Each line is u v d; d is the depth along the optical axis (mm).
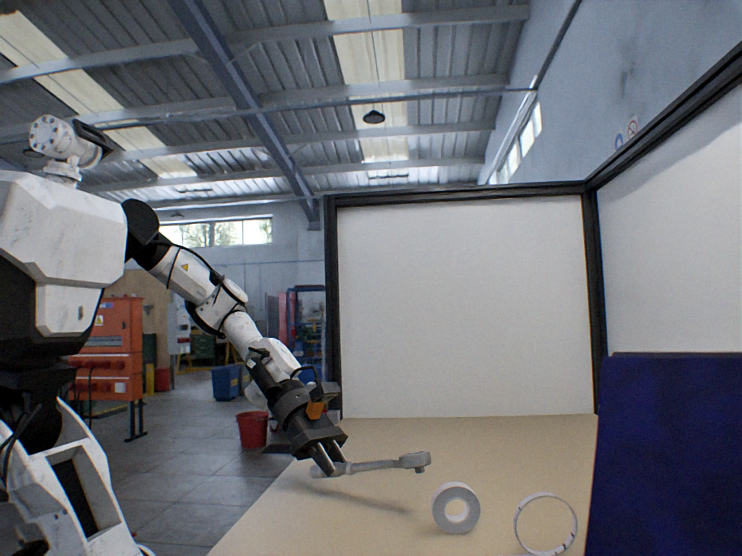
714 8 2240
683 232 962
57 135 733
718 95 789
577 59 4304
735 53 694
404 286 1539
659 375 404
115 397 4140
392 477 932
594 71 3925
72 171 784
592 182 1377
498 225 1517
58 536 686
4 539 370
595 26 3814
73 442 783
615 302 1342
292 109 6107
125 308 4172
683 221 960
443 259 1530
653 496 363
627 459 389
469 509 669
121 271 862
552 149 5298
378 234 1562
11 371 713
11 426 723
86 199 781
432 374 1506
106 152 842
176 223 12933
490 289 1504
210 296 1109
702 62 2401
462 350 1501
